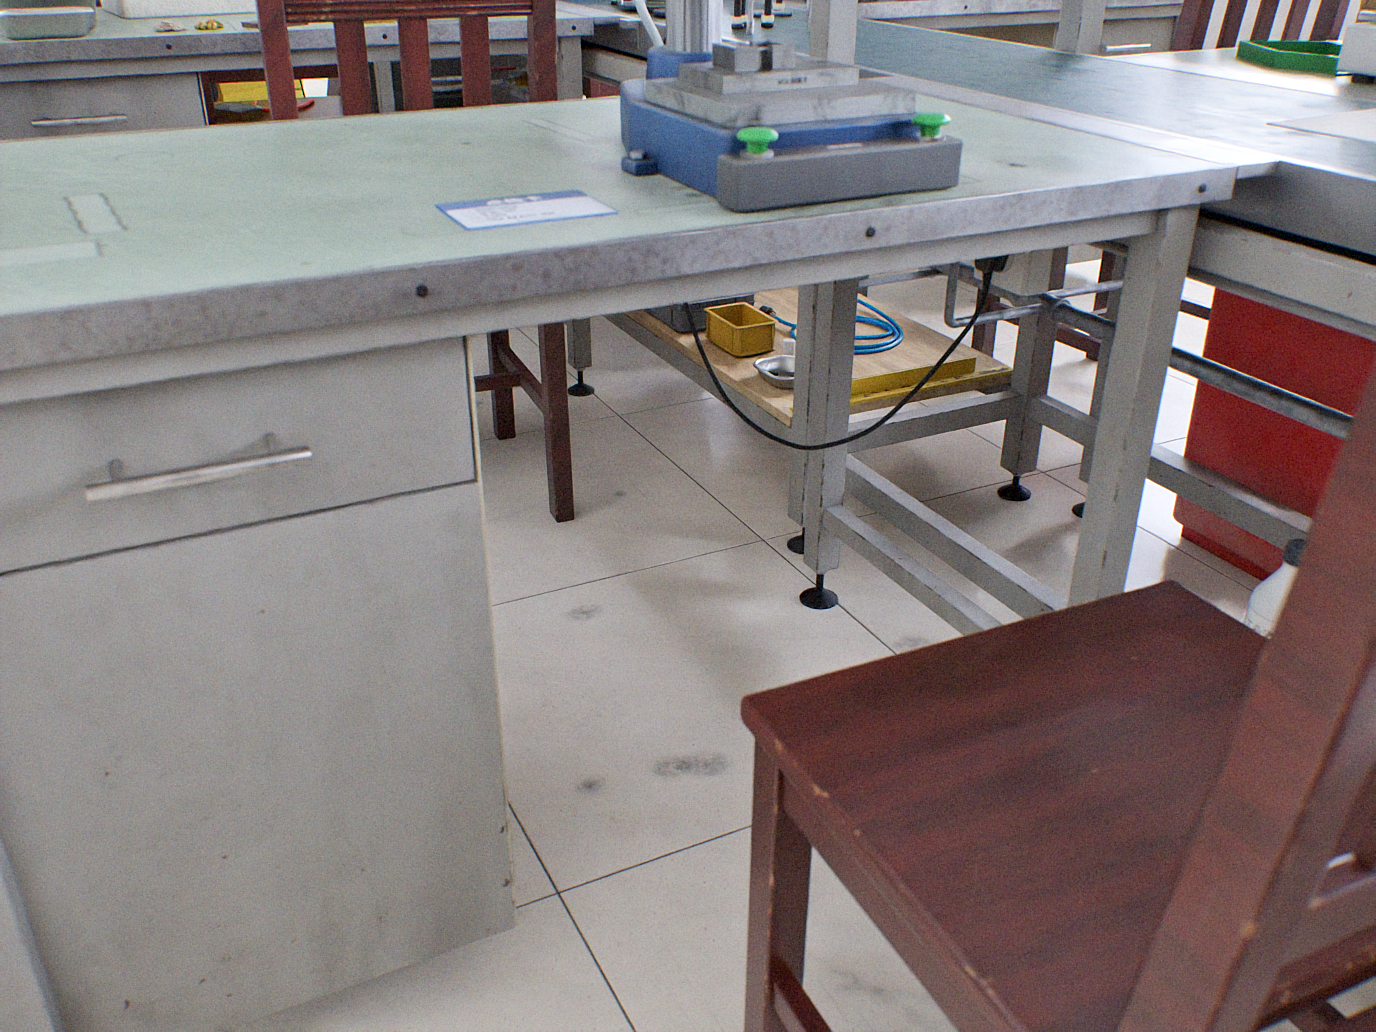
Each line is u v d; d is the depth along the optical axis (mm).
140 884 959
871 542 1678
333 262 805
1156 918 696
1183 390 2652
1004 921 694
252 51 2043
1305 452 1779
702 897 1321
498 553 1996
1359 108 1379
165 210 931
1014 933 686
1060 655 934
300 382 850
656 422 2484
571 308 885
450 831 1078
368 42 2118
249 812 977
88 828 919
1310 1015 951
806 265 961
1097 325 1613
